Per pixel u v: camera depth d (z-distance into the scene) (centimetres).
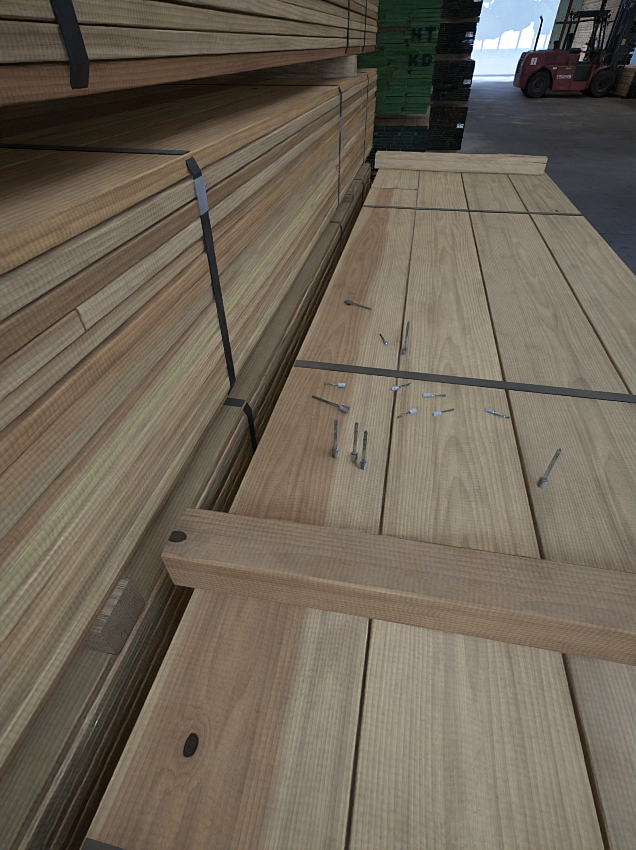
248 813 47.1
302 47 133.1
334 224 234.0
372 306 138.0
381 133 402.9
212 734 52.4
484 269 159.8
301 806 47.5
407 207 221.0
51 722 62.1
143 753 51.1
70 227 49.1
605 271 156.7
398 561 59.6
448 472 84.0
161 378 71.0
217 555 60.6
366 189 341.4
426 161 281.1
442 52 807.9
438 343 120.5
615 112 1373.5
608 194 655.9
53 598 52.9
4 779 57.5
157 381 69.9
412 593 56.1
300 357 115.7
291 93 159.4
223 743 51.7
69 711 63.1
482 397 101.8
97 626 63.3
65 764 60.7
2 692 47.2
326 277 214.4
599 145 957.8
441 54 853.8
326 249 206.7
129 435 64.7
